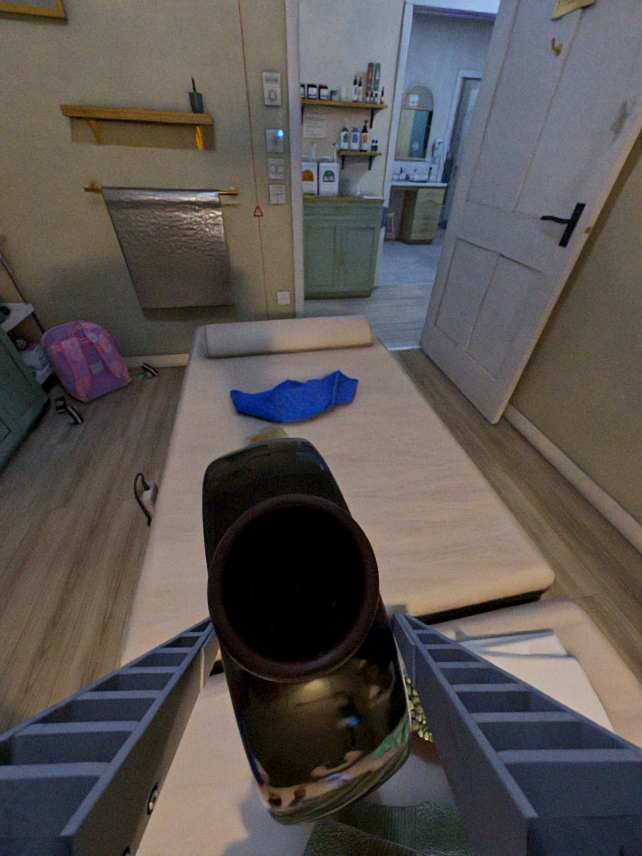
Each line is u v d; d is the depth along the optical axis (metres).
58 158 1.596
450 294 2.246
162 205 1.711
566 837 0.051
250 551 0.105
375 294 3.706
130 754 0.065
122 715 0.081
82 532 1.345
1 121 1.490
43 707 0.932
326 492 0.139
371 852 0.293
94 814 0.055
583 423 1.546
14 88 1.438
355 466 0.736
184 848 0.332
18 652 1.029
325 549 0.123
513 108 1.588
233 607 0.090
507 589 0.551
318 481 0.143
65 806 0.060
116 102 1.519
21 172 1.602
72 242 1.811
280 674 0.077
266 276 2.117
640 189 1.232
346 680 0.111
